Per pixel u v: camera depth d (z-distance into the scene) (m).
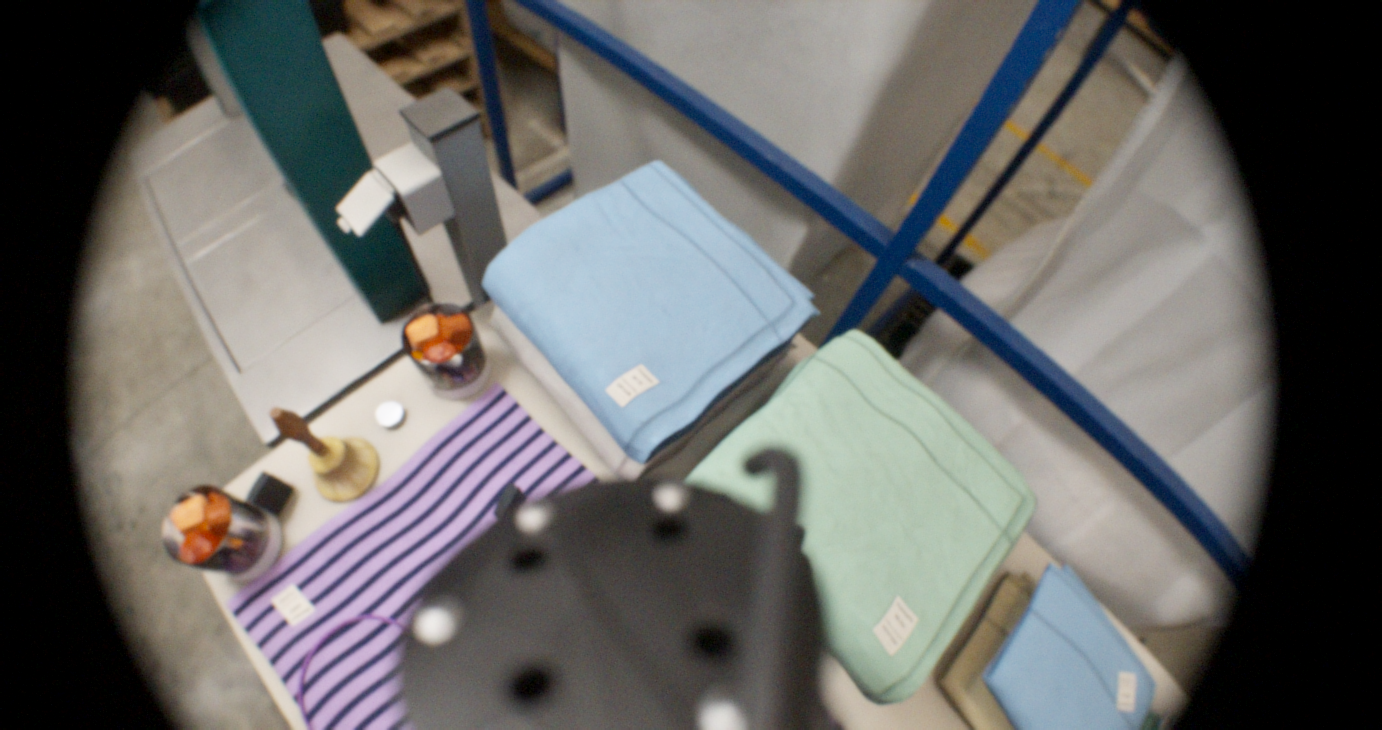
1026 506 0.520
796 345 0.756
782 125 1.039
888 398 0.553
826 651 0.062
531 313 0.573
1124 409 0.882
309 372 0.770
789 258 1.189
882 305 1.956
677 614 0.069
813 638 0.064
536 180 2.072
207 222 0.879
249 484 0.591
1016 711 0.474
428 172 0.542
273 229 0.884
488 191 0.619
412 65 1.691
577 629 0.068
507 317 0.661
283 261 0.855
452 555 0.082
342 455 0.567
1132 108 2.962
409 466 0.620
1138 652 0.597
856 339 0.586
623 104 1.444
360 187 0.539
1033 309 0.916
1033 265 1.165
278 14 0.421
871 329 1.840
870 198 1.232
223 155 0.958
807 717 0.054
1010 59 0.540
